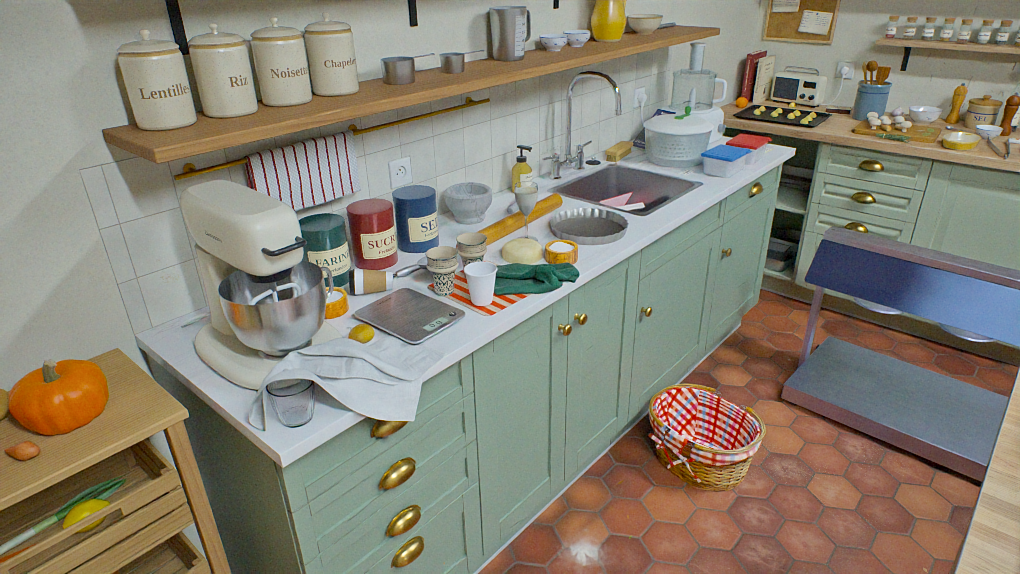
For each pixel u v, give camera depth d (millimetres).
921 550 1996
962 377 2778
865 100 3066
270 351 1315
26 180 1249
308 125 1389
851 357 2767
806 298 3375
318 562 1326
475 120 2114
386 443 1378
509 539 2045
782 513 2136
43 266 1313
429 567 1650
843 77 3331
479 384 1570
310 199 1673
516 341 1650
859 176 2936
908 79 3172
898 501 2172
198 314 1563
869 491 2214
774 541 2036
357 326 1418
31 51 1197
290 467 1196
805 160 3610
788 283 3411
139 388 1301
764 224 2847
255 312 1212
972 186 2670
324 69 1532
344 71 1547
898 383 2598
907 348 2983
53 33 1214
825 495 2201
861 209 2980
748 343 3045
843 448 2404
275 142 1608
